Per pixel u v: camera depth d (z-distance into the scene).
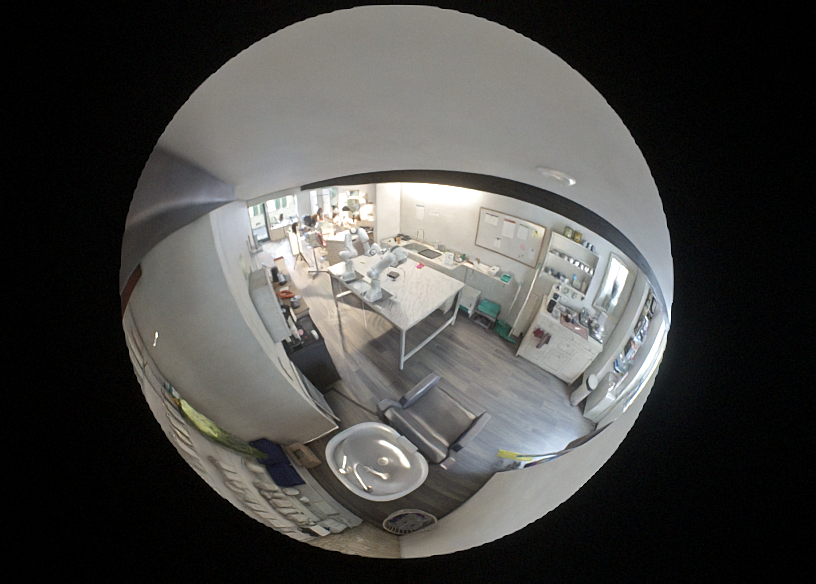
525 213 1.915
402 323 1.797
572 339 1.347
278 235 7.241
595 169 0.060
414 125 0.167
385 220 3.595
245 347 0.555
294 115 0.089
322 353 1.590
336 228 6.533
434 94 0.078
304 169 0.512
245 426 0.571
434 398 1.409
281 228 7.215
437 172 0.840
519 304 2.441
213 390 0.398
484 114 0.096
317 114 0.104
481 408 1.582
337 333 2.690
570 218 0.454
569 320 1.435
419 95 0.083
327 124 0.139
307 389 1.330
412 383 1.987
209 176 0.108
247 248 1.228
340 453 0.652
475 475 0.797
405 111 0.122
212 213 0.330
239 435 0.511
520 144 0.143
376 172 1.120
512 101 0.052
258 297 0.847
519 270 2.290
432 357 2.331
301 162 0.359
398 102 0.100
